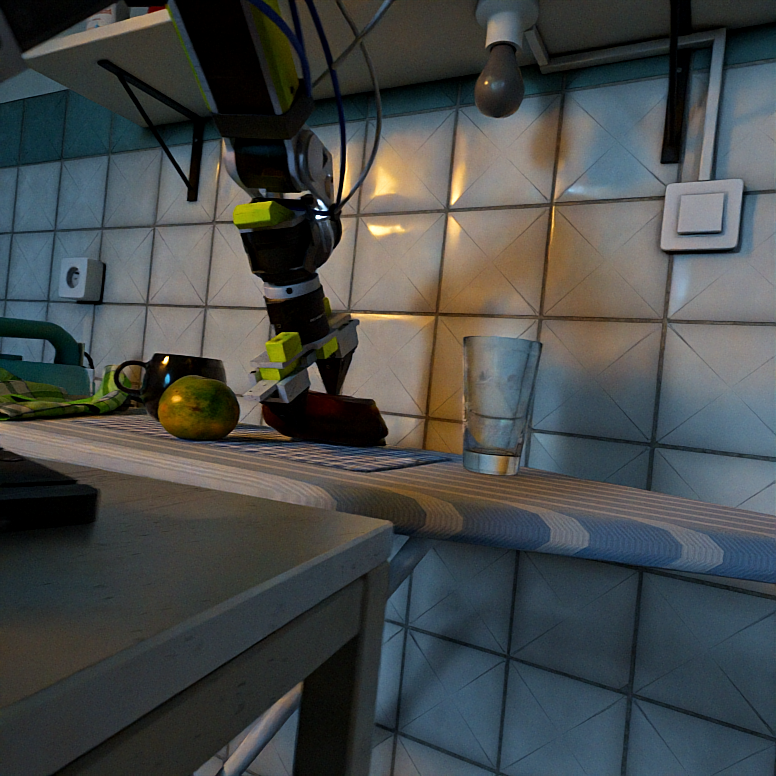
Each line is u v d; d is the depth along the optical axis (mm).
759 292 689
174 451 527
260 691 164
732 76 713
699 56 730
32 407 681
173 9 443
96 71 968
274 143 532
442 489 462
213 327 1070
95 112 1247
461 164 866
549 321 796
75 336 1242
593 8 697
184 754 136
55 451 567
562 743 763
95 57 924
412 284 892
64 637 119
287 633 175
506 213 831
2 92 1401
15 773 95
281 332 622
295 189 559
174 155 1136
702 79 728
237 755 698
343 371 707
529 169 819
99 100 1073
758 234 692
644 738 721
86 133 1258
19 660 108
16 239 1351
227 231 1066
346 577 209
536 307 805
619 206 763
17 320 945
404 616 872
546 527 414
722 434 699
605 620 746
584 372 772
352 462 552
